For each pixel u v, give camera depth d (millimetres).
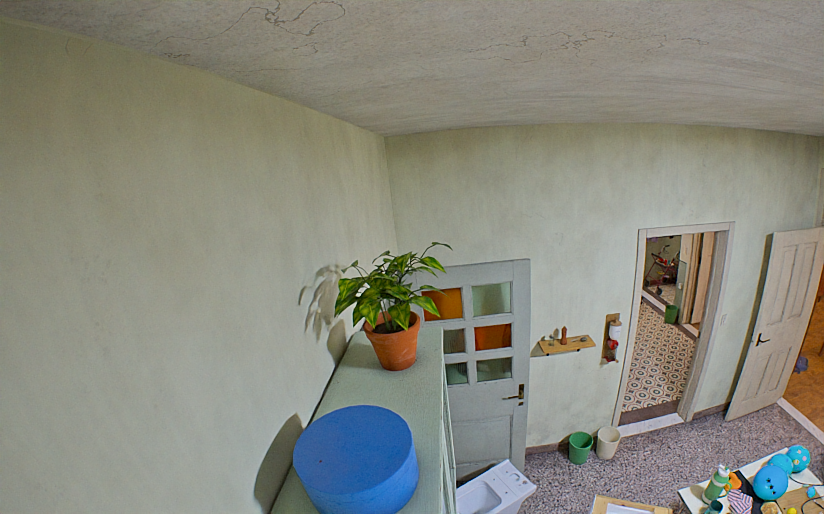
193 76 400
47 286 193
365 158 1546
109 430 232
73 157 221
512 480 2238
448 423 1149
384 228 1893
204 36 312
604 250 2274
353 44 456
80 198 232
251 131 577
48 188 195
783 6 239
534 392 2636
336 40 428
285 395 622
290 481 528
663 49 498
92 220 248
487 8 371
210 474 363
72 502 165
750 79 609
